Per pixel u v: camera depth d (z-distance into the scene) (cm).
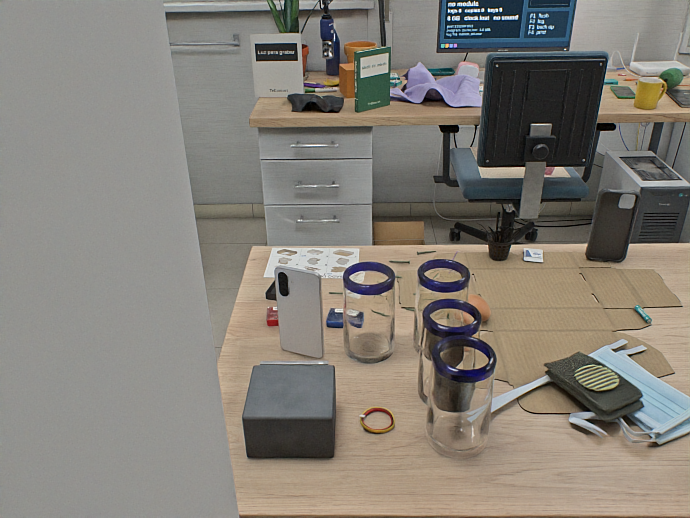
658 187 249.4
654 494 80.2
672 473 83.0
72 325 29.4
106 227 33.2
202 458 52.8
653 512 77.9
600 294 119.8
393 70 282.4
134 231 37.3
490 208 319.7
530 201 229.9
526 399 95.3
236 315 116.5
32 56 25.9
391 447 87.9
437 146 304.7
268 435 84.4
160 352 42.0
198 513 51.6
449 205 318.9
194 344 50.4
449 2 250.3
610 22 275.3
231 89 293.1
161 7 42.2
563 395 95.9
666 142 301.4
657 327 110.9
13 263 24.5
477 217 319.9
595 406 89.9
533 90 211.0
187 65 288.1
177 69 289.0
